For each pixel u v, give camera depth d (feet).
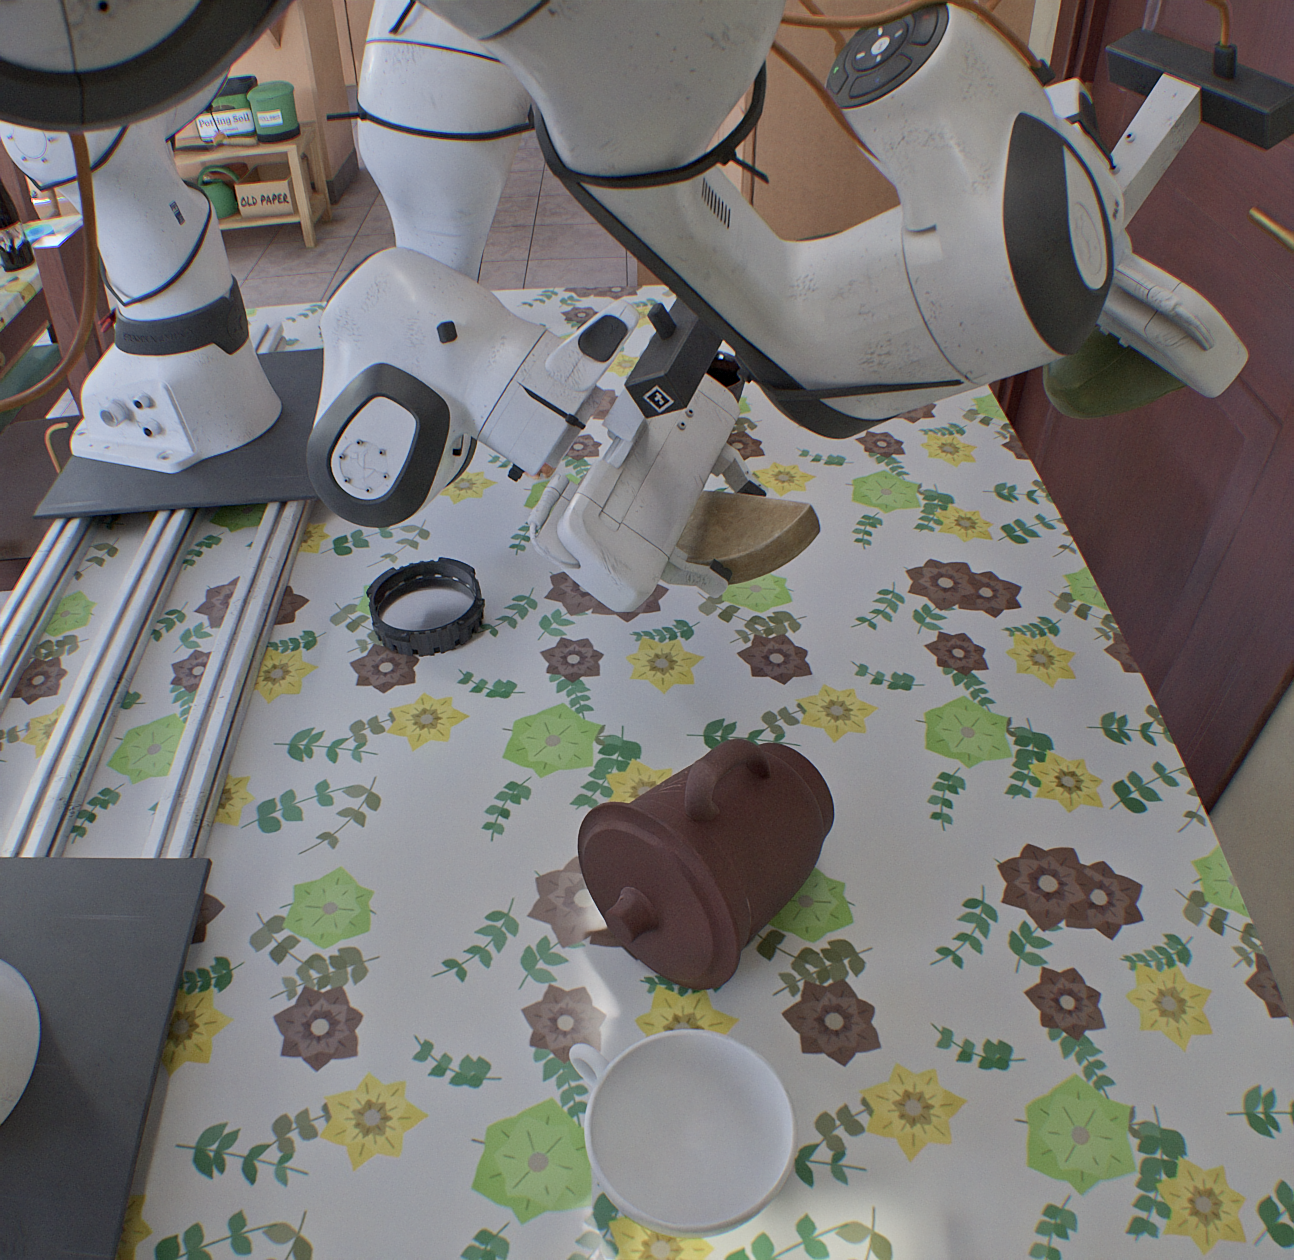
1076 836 2.143
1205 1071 1.759
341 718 2.454
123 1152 1.621
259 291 10.431
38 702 2.535
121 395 2.965
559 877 2.127
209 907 2.099
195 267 2.703
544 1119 1.778
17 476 5.305
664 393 1.770
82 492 2.984
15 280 4.933
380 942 2.034
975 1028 1.857
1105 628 2.587
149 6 0.590
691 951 1.780
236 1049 1.880
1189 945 1.944
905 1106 1.763
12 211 4.831
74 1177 1.588
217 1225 1.651
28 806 2.169
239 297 2.915
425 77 1.745
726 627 2.623
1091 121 1.614
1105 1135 1.695
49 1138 1.634
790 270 1.515
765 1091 1.668
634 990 1.947
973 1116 1.741
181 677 2.574
